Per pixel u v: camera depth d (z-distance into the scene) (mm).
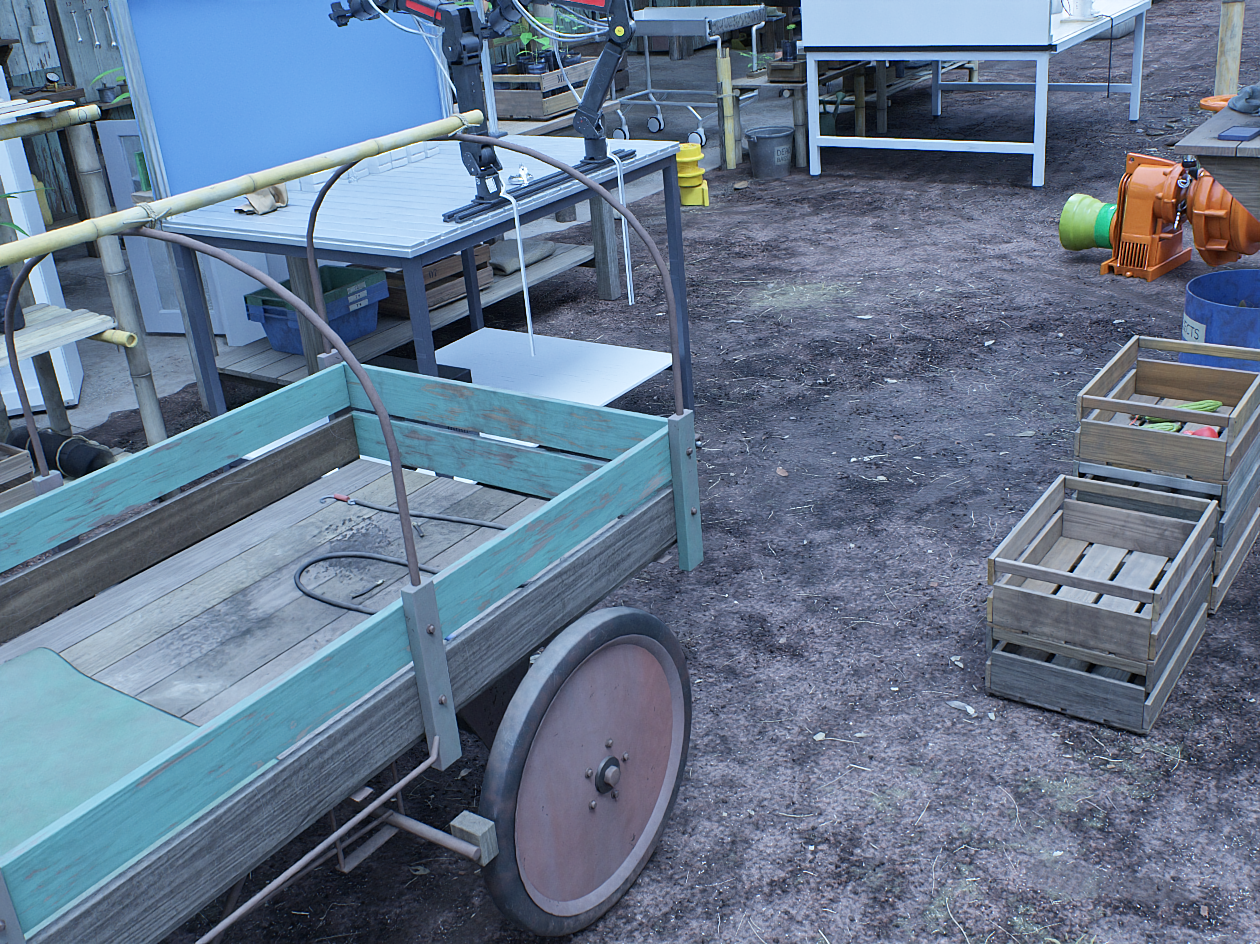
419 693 1978
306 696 1796
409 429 2877
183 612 2419
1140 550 3000
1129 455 3028
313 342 4391
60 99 6831
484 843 2018
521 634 2164
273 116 3894
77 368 5219
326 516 2738
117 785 1581
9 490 3858
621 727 2298
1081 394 3047
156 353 5569
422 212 3452
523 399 2648
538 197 3513
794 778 2670
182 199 2009
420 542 2594
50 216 7070
